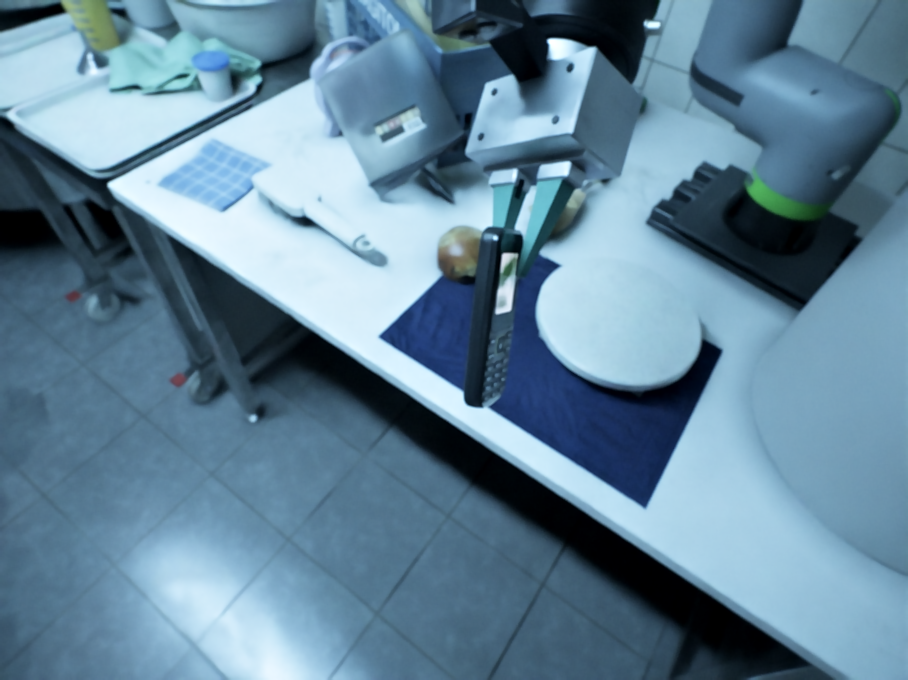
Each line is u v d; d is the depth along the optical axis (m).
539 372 0.769
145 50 1.211
